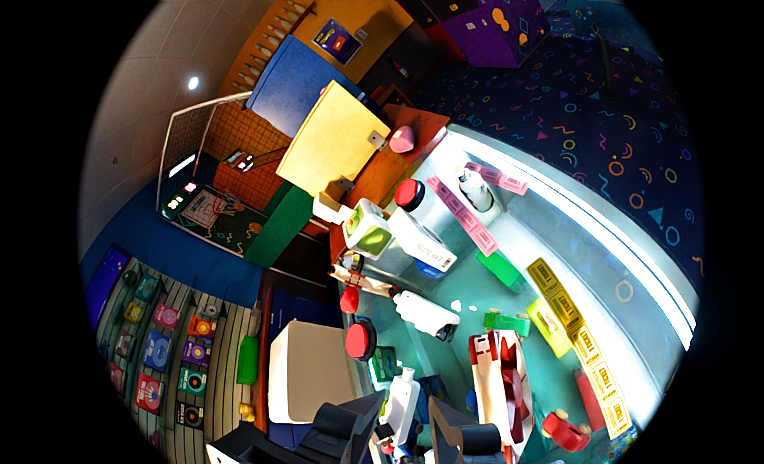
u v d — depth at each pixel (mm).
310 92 910
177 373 703
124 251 741
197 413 570
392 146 602
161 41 474
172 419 433
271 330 1253
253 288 1841
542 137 1137
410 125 669
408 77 2868
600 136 783
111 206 675
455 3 1229
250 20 1502
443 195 411
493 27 1220
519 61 1411
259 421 750
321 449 50
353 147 753
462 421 79
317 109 625
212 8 753
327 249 3163
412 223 282
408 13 2059
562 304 180
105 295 414
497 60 1606
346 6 2009
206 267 1526
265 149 2940
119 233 765
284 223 1902
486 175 344
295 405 648
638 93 518
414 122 656
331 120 665
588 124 863
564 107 1036
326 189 819
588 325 145
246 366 1006
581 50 942
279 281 2187
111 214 694
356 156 778
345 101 640
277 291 1550
